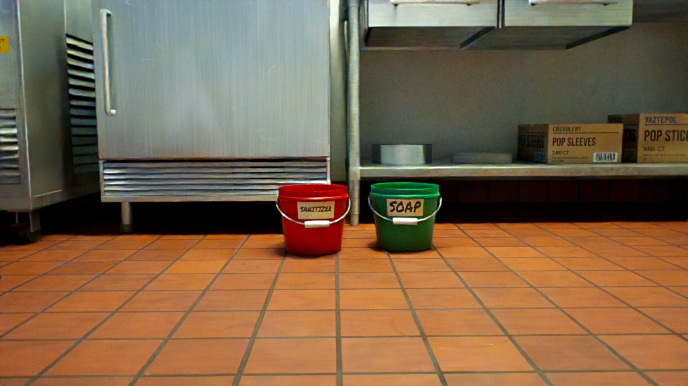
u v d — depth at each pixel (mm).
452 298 1220
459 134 2757
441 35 2282
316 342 973
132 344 968
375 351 932
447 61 2717
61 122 1942
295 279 1380
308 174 1933
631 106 2753
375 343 967
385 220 1677
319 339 986
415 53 2711
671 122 2253
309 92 1884
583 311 1130
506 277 1389
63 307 1171
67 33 1990
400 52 2710
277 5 1852
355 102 2067
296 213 1611
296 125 1896
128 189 1925
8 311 1147
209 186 1933
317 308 1156
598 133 2233
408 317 1099
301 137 1900
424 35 2280
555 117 2754
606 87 2741
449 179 2780
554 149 2231
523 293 1254
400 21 2027
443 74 2724
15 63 1697
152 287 1316
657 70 2736
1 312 1141
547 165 2178
